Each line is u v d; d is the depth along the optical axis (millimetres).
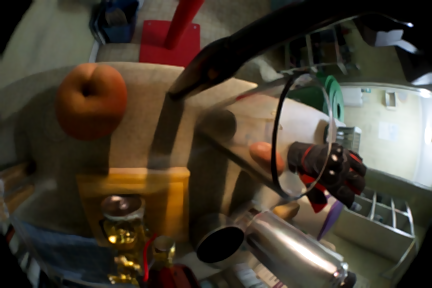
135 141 166
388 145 1096
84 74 74
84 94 83
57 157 113
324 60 1139
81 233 134
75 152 128
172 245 117
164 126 180
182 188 171
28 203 72
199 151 208
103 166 150
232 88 214
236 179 247
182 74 104
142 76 156
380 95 1160
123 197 139
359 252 326
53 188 110
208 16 1006
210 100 202
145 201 138
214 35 1074
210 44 64
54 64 266
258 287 225
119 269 70
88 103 81
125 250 91
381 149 1234
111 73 92
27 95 65
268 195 298
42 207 93
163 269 193
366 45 596
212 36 1068
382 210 418
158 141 180
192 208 218
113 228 98
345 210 533
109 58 752
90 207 120
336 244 469
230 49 54
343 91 1670
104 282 148
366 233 357
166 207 166
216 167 225
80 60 497
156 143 179
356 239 404
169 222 170
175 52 959
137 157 170
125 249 85
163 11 829
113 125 112
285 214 290
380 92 1147
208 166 218
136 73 151
